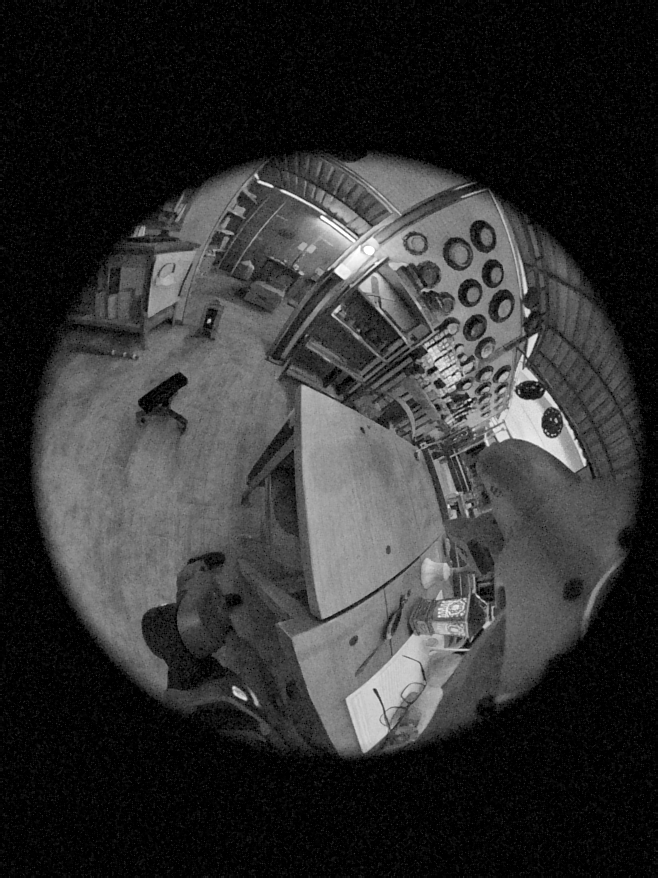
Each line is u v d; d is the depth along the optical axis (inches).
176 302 20.39
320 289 34.46
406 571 9.73
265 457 20.43
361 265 27.61
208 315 29.93
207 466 28.01
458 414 86.42
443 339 44.75
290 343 52.51
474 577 48.48
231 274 61.04
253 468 23.17
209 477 27.53
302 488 7.52
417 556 11.60
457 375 61.89
